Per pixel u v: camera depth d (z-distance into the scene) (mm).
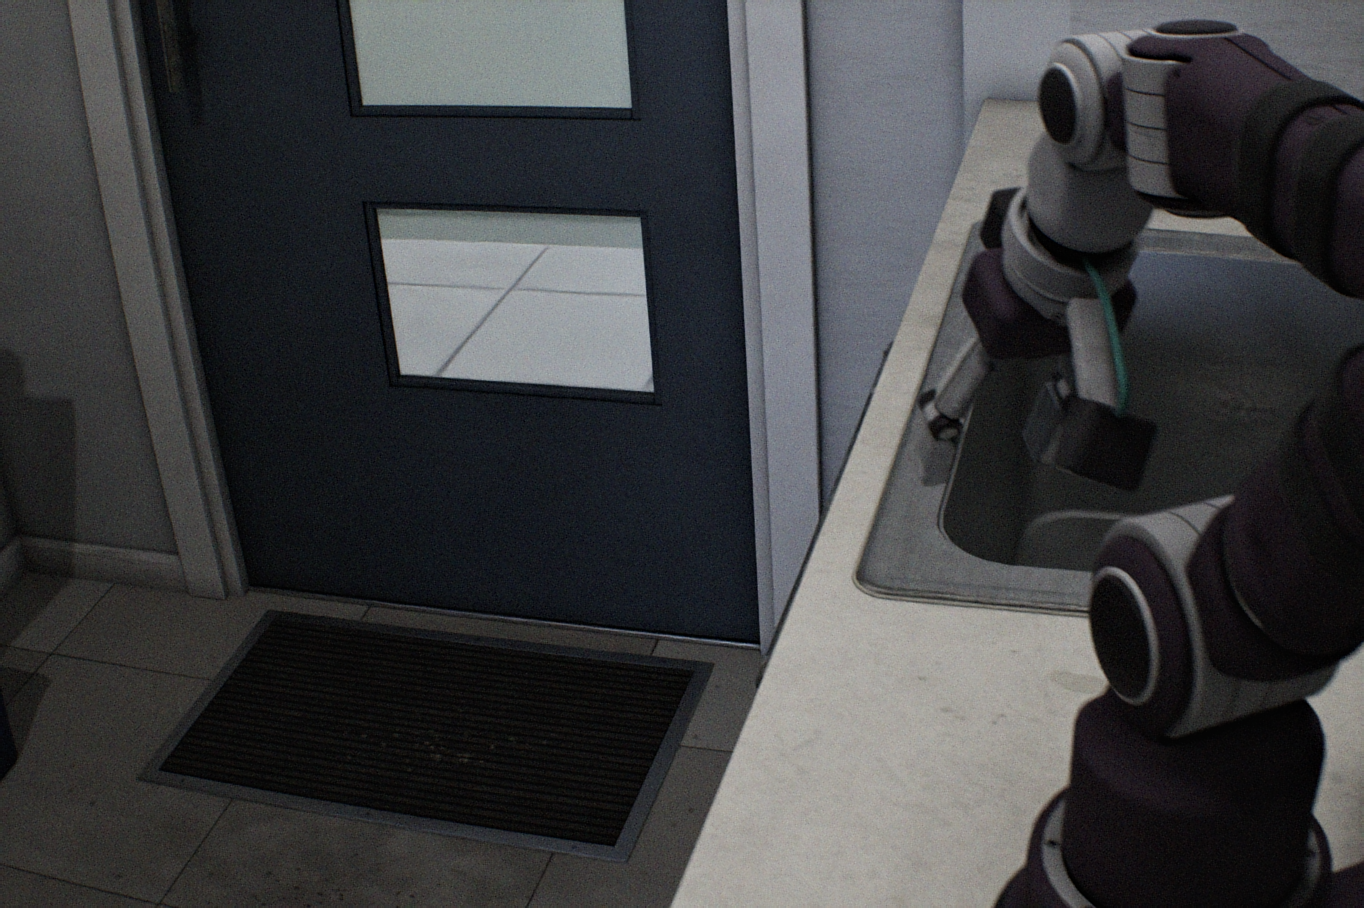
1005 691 911
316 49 2184
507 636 2546
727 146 2112
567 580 2514
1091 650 937
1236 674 484
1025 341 593
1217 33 458
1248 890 533
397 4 2142
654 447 2361
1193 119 449
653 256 2215
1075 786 557
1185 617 494
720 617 2477
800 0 1953
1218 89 439
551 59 2130
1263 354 1416
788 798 848
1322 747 536
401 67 2187
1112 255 564
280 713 2399
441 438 2445
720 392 2291
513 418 2396
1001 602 978
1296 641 454
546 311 2317
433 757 2300
